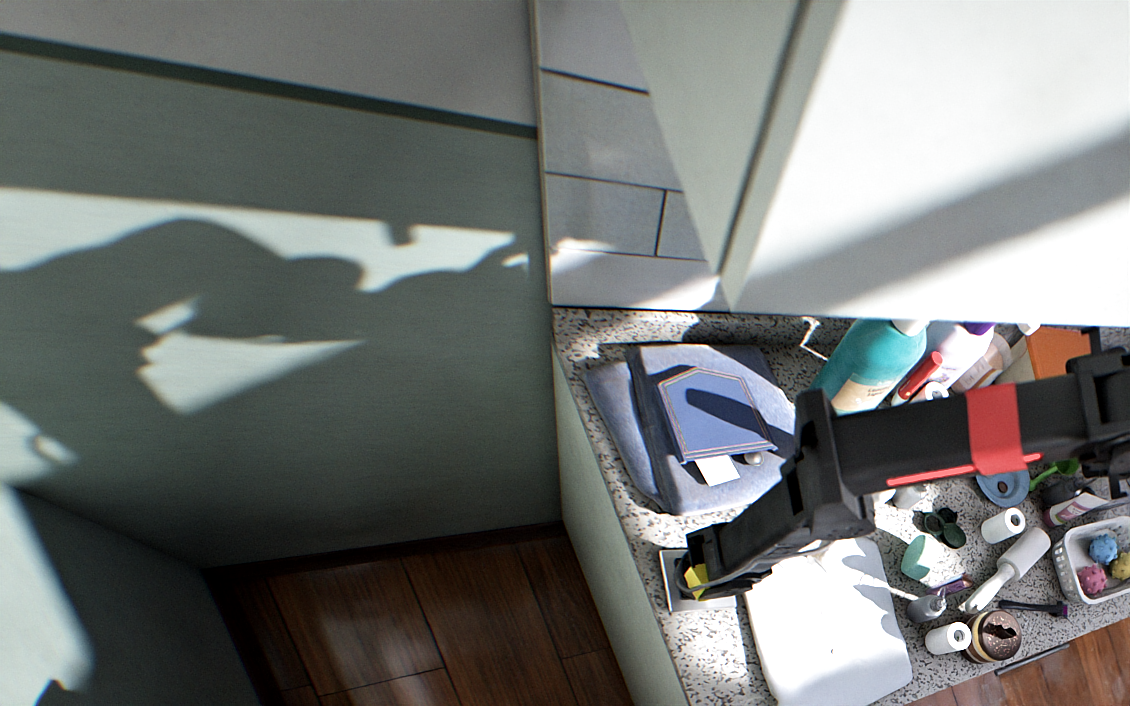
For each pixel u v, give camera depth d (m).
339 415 0.784
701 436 0.780
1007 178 0.279
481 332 0.713
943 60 0.210
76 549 0.795
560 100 0.469
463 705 1.338
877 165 0.247
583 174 0.538
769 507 0.570
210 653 1.016
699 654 0.797
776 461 0.850
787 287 0.308
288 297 0.584
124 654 0.807
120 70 0.382
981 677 2.131
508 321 0.709
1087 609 1.209
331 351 0.670
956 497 1.054
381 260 0.575
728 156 0.261
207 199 0.473
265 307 0.587
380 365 0.716
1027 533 1.094
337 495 0.983
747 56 0.227
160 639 0.897
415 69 0.430
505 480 1.115
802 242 0.279
